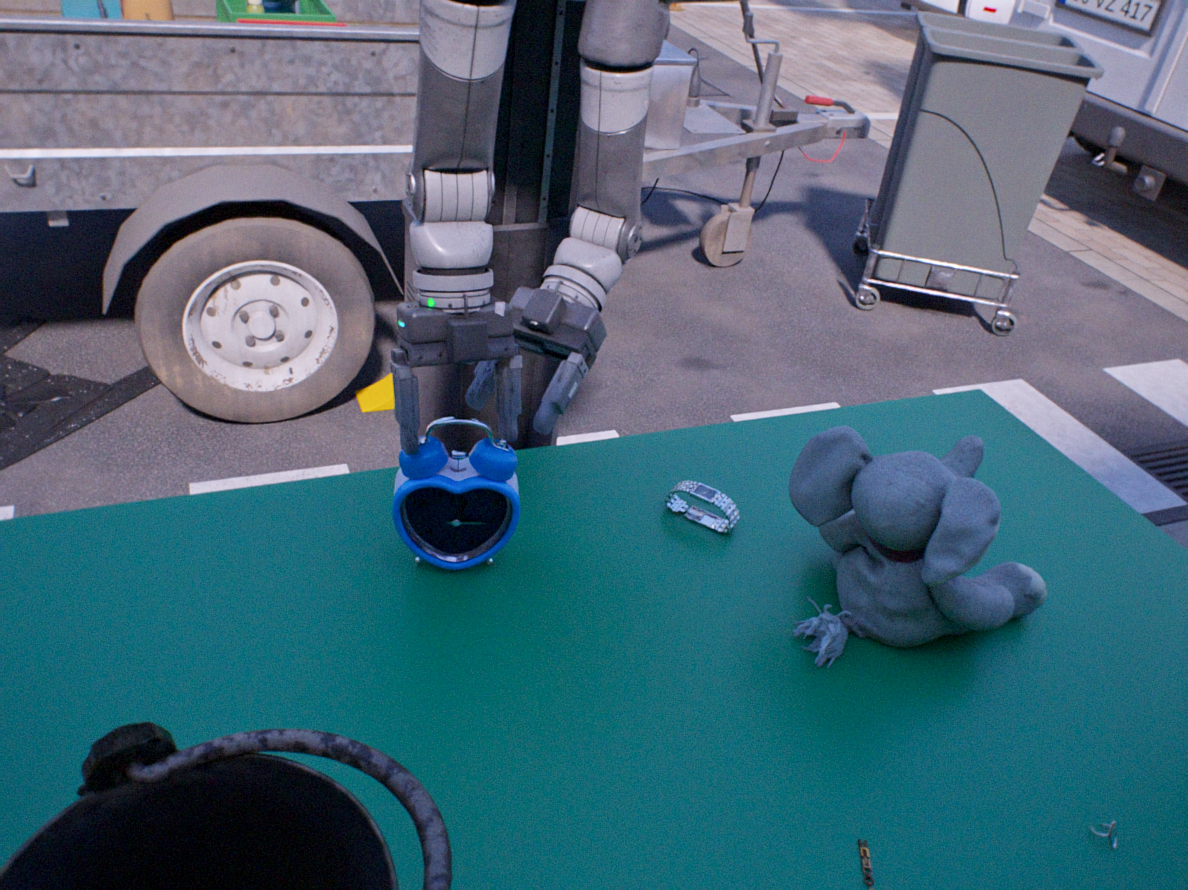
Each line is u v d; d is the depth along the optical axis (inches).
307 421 98.05
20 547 37.01
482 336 33.46
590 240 40.24
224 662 33.62
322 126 90.03
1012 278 127.85
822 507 37.43
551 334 38.51
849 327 129.47
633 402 107.99
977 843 31.09
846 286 140.28
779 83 233.26
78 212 131.63
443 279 32.98
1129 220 178.95
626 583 39.18
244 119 87.25
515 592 38.04
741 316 128.52
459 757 31.54
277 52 84.86
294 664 33.90
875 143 201.10
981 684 36.83
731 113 138.86
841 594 38.83
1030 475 49.05
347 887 21.13
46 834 19.01
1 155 81.70
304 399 96.12
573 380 38.38
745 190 135.21
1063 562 43.53
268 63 85.09
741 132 128.29
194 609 35.45
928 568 33.65
